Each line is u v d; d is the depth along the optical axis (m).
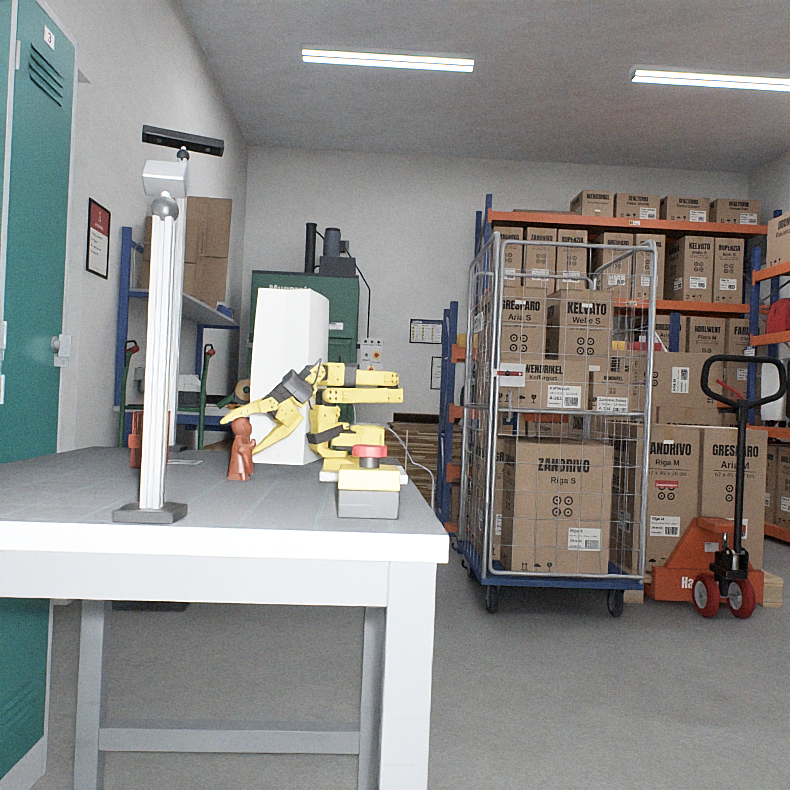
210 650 2.509
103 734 1.457
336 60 4.680
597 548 2.981
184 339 4.632
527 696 2.231
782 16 4.085
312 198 6.621
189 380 3.454
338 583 0.685
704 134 5.874
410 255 6.654
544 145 6.278
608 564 3.341
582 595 3.451
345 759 1.796
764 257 6.458
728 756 1.898
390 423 6.173
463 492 3.765
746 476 3.456
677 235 6.563
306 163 6.620
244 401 3.512
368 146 6.492
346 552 0.676
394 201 6.650
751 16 4.099
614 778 1.760
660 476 3.441
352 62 4.698
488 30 4.377
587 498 3.052
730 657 2.666
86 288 3.013
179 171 0.697
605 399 3.085
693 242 6.151
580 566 3.050
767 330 5.396
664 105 5.347
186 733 1.467
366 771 1.489
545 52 4.620
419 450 6.043
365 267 6.637
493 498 2.958
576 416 4.360
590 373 3.129
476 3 4.086
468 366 3.768
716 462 3.452
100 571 0.672
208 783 1.660
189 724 1.490
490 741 1.924
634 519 3.440
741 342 6.166
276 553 0.672
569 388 3.074
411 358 6.650
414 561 0.680
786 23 4.156
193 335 4.863
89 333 3.066
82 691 1.455
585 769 1.798
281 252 6.607
